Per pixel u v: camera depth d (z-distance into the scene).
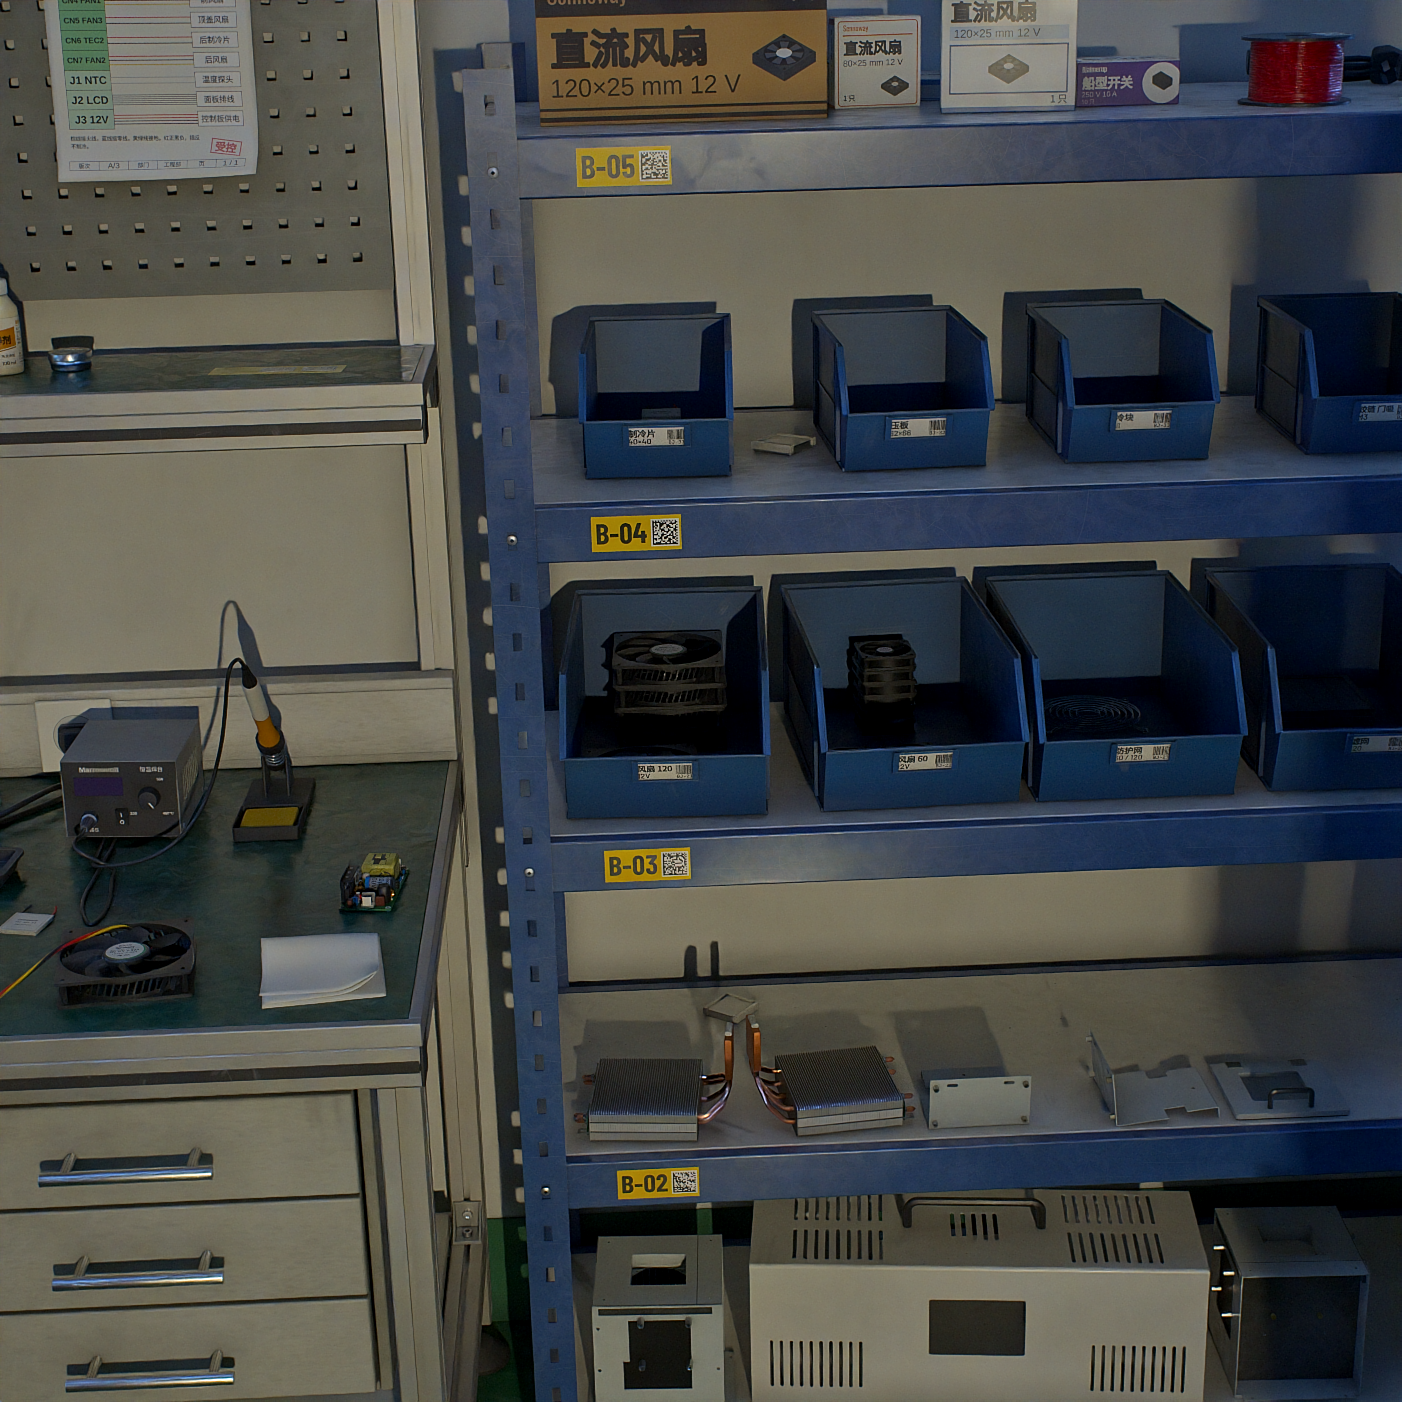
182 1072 2.020
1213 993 2.748
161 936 2.169
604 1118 2.440
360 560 2.651
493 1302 2.971
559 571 2.666
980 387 2.290
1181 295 2.596
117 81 2.412
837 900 2.816
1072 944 2.850
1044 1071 2.576
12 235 2.459
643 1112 2.437
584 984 2.837
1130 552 2.690
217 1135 2.055
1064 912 2.835
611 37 2.147
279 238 2.473
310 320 2.560
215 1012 2.046
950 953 2.846
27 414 2.299
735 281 2.568
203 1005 2.060
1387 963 2.813
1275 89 2.183
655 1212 2.940
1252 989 2.755
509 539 2.188
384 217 2.471
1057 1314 2.548
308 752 2.623
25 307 2.541
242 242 2.473
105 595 2.651
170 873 2.347
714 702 2.509
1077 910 2.835
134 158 2.432
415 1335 2.130
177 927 2.160
